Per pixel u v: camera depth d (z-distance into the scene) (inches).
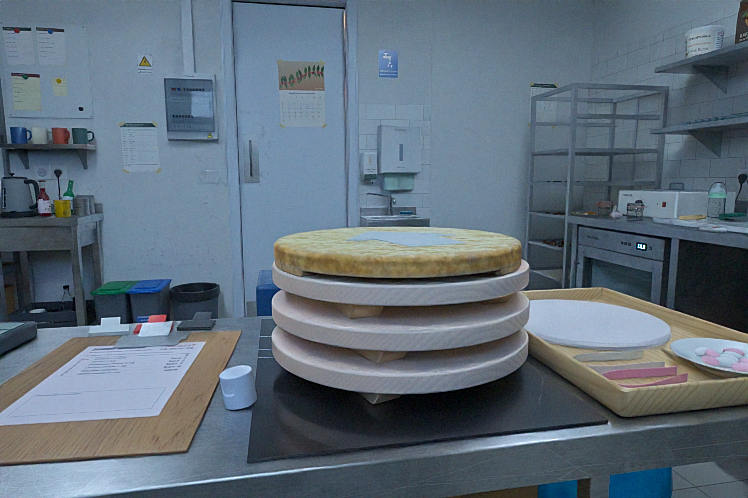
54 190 117.71
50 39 112.96
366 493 15.22
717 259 82.96
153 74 118.32
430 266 17.45
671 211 90.38
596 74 137.31
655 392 17.77
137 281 120.33
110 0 114.51
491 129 136.78
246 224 130.30
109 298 109.78
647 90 110.32
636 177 123.34
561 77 138.67
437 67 131.48
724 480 70.83
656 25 115.38
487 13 132.09
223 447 15.96
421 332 17.45
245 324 29.53
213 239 126.38
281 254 20.14
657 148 116.27
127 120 118.69
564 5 135.94
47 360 23.43
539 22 135.23
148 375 21.49
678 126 97.22
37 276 119.57
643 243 85.08
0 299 104.79
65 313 108.95
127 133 119.04
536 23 135.10
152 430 16.83
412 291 17.54
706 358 21.61
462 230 25.92
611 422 17.48
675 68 98.99
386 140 126.98
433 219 137.11
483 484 15.99
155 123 119.91
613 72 130.44
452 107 133.78
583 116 108.61
